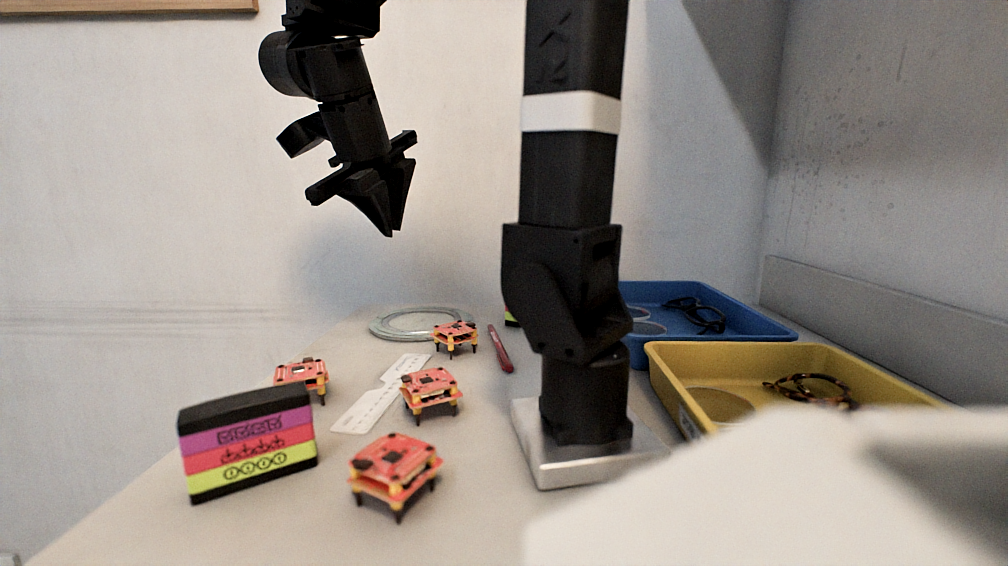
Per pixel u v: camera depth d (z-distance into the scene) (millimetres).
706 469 102
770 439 100
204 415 258
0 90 700
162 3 650
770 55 657
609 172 282
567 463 272
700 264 732
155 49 680
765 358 407
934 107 417
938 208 413
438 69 675
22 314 786
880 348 457
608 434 290
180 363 800
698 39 655
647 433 303
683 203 710
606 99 259
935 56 416
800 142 615
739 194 704
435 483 282
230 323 779
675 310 646
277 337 783
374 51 672
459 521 250
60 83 695
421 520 251
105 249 755
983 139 373
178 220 740
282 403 279
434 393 345
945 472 86
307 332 779
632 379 429
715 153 691
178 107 698
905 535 70
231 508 261
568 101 249
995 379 346
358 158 437
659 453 283
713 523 89
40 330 793
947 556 65
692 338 425
